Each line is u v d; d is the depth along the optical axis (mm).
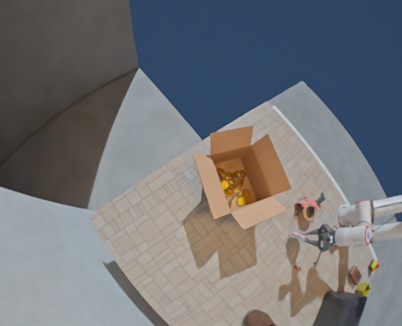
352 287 742
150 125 1812
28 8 557
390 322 1208
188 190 831
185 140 1810
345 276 768
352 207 816
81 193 1464
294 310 677
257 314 596
